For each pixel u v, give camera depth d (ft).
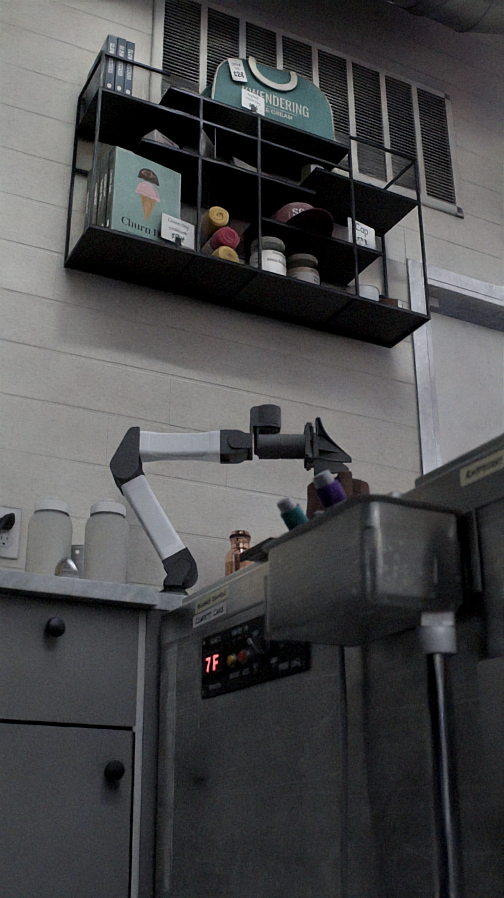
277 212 8.697
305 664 4.214
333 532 3.362
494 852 3.016
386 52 10.857
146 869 5.330
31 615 5.511
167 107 8.258
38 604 5.550
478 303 10.258
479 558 3.325
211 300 8.579
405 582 3.173
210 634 5.154
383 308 8.723
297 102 9.160
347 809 3.668
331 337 9.122
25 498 7.290
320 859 3.880
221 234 8.203
